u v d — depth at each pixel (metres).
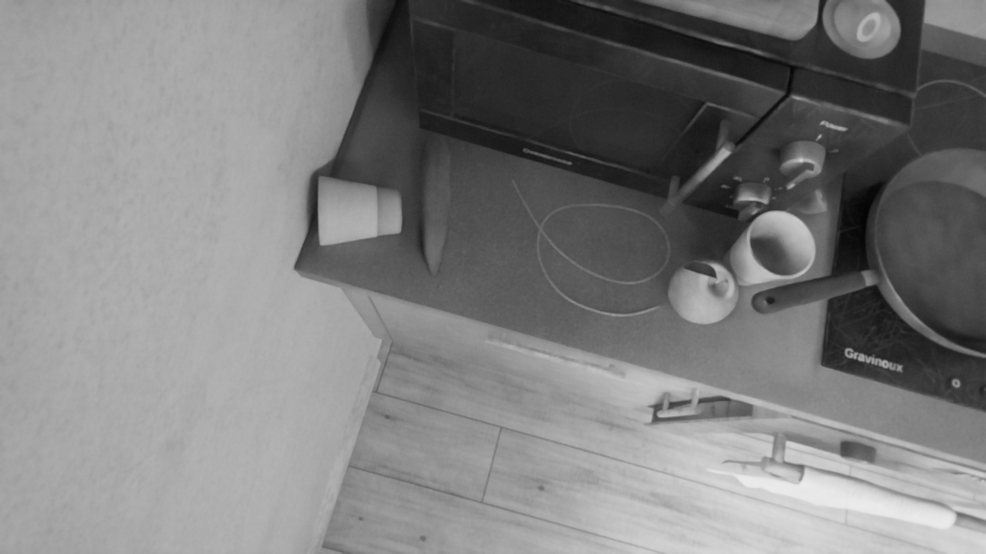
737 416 0.940
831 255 0.786
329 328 0.981
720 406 1.008
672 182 0.703
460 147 0.777
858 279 0.706
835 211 0.803
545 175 0.778
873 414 0.735
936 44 0.889
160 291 0.439
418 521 1.499
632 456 1.588
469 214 0.754
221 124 0.458
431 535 1.493
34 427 0.349
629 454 1.589
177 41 0.378
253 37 0.470
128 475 0.471
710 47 0.530
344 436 1.416
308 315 0.838
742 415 0.925
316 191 0.722
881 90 0.538
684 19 0.533
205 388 0.565
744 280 0.736
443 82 0.648
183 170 0.424
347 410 1.377
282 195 0.618
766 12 0.523
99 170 0.341
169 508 0.564
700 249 0.771
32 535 0.376
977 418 0.746
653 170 0.709
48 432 0.362
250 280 0.598
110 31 0.320
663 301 0.748
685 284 0.689
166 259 0.435
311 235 0.728
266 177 0.567
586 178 0.782
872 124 0.535
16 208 0.292
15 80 0.272
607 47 0.529
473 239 0.746
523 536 1.512
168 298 0.453
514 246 0.749
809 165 0.572
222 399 0.614
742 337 0.745
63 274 0.336
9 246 0.294
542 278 0.741
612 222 0.769
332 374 1.105
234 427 0.673
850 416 0.732
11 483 0.344
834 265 0.777
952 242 0.794
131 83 0.347
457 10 0.535
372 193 0.685
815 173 0.589
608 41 0.523
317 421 1.092
